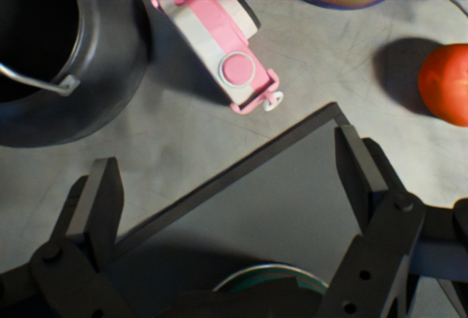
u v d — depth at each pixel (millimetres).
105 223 143
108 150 294
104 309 98
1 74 311
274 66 303
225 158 289
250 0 317
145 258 273
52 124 253
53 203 287
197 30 246
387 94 294
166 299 266
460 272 119
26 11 323
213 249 272
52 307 105
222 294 106
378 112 291
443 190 277
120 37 267
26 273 121
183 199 284
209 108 298
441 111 265
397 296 102
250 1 317
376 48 303
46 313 117
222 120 295
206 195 281
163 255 273
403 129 288
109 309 98
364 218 138
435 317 256
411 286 121
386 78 297
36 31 318
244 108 247
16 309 113
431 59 275
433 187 277
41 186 290
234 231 274
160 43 312
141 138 295
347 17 310
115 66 264
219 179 283
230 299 104
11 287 117
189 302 105
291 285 106
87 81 252
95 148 295
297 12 313
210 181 286
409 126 288
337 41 306
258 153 286
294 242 271
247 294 105
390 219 119
